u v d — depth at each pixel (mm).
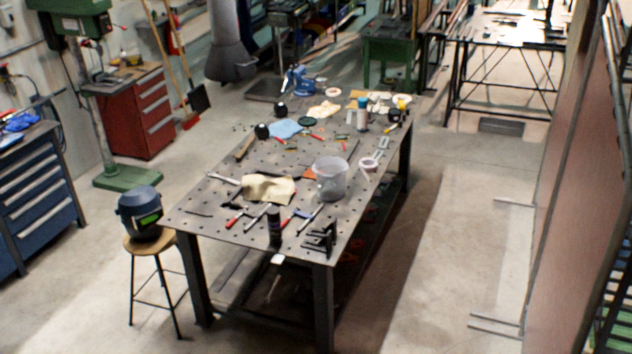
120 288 3603
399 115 3614
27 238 3694
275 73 6662
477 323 3209
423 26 5109
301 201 2912
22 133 3607
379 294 3472
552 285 2074
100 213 4338
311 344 3152
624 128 1283
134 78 4237
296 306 3135
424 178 4604
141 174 4698
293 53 6488
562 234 2067
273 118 3776
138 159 5051
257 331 3249
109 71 4703
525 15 5424
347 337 3186
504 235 3927
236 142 5264
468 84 6251
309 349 3122
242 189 3009
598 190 1482
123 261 3833
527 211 4161
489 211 4178
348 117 3735
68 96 4532
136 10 5118
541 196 3464
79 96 4645
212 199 2958
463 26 5123
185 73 6043
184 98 6111
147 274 3709
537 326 2312
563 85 3398
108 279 3681
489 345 3100
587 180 1708
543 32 4986
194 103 5709
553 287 2034
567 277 1739
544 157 3876
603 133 1577
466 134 5237
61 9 3787
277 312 3101
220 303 3454
